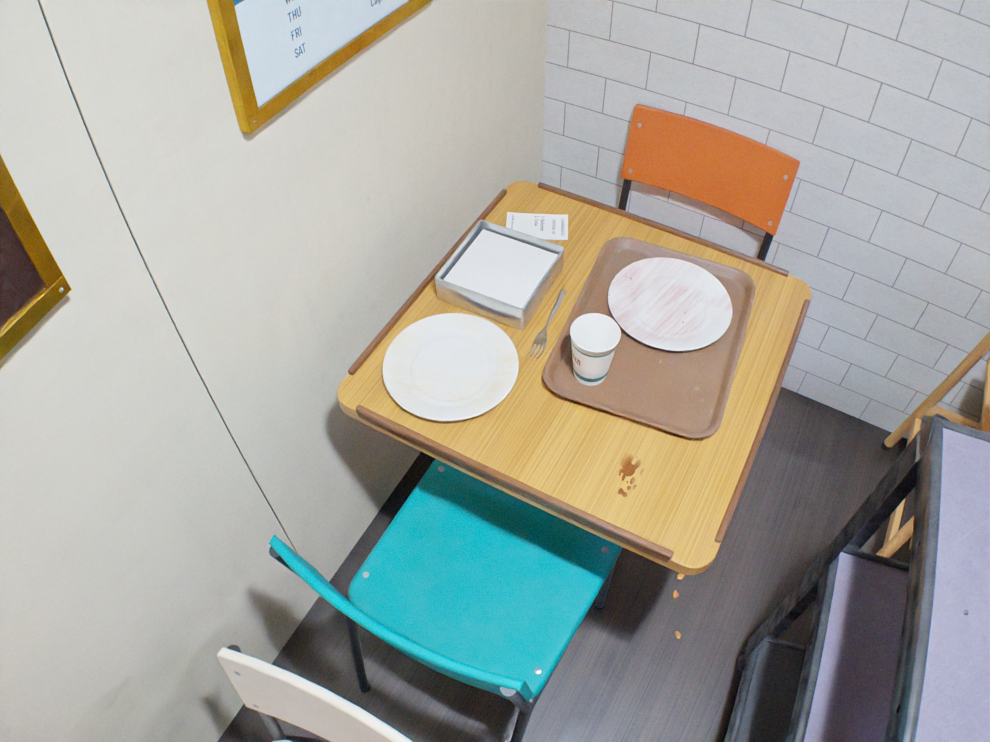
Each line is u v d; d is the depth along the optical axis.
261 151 1.028
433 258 1.683
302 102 1.064
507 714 1.632
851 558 1.163
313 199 1.191
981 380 1.799
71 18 0.652
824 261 1.820
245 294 1.126
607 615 1.784
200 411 1.128
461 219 1.736
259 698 1.017
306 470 1.519
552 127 1.952
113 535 1.027
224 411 1.187
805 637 1.732
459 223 1.734
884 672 1.038
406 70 1.277
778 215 1.712
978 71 1.272
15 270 0.701
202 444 1.163
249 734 1.582
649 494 1.169
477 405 1.261
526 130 1.872
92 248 0.814
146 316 0.944
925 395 1.942
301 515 1.570
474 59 1.480
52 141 0.700
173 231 0.931
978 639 0.695
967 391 1.850
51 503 0.886
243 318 1.144
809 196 1.709
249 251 1.095
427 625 1.311
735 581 1.833
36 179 0.700
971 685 0.664
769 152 1.647
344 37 1.058
